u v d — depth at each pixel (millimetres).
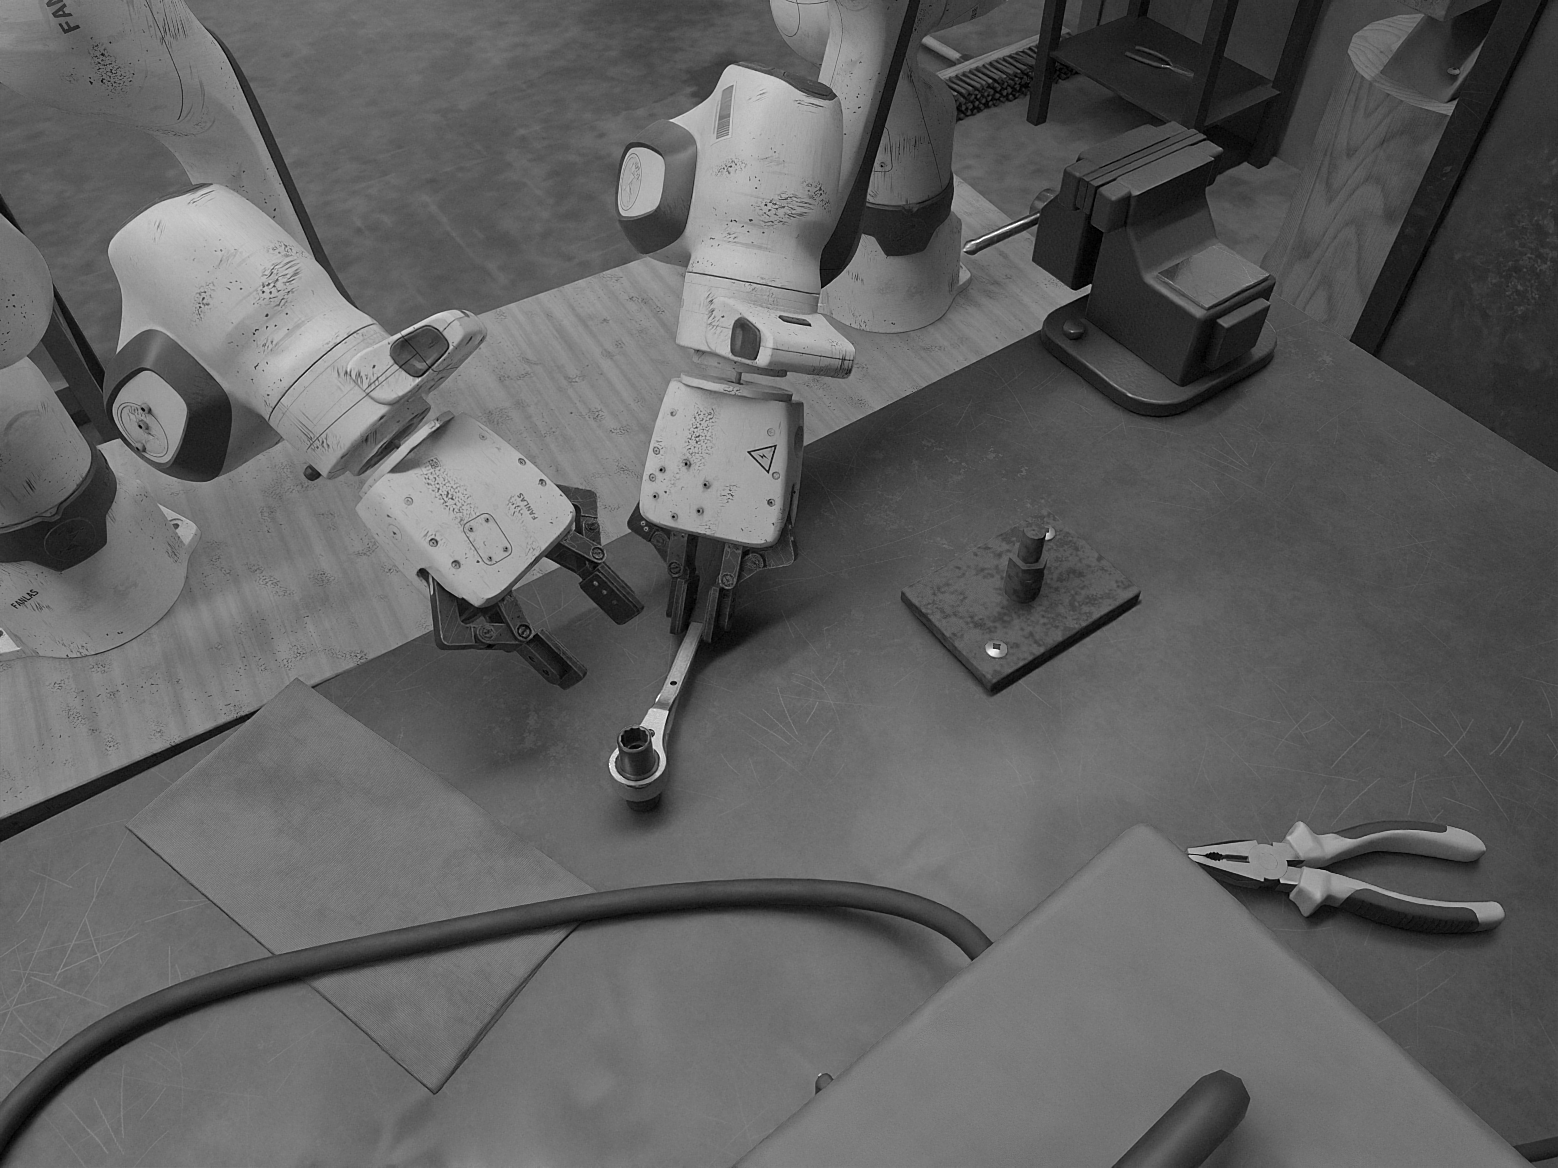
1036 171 2834
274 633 976
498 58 3228
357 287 2573
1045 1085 449
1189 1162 384
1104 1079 450
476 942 683
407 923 691
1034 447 943
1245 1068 452
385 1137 618
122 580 951
